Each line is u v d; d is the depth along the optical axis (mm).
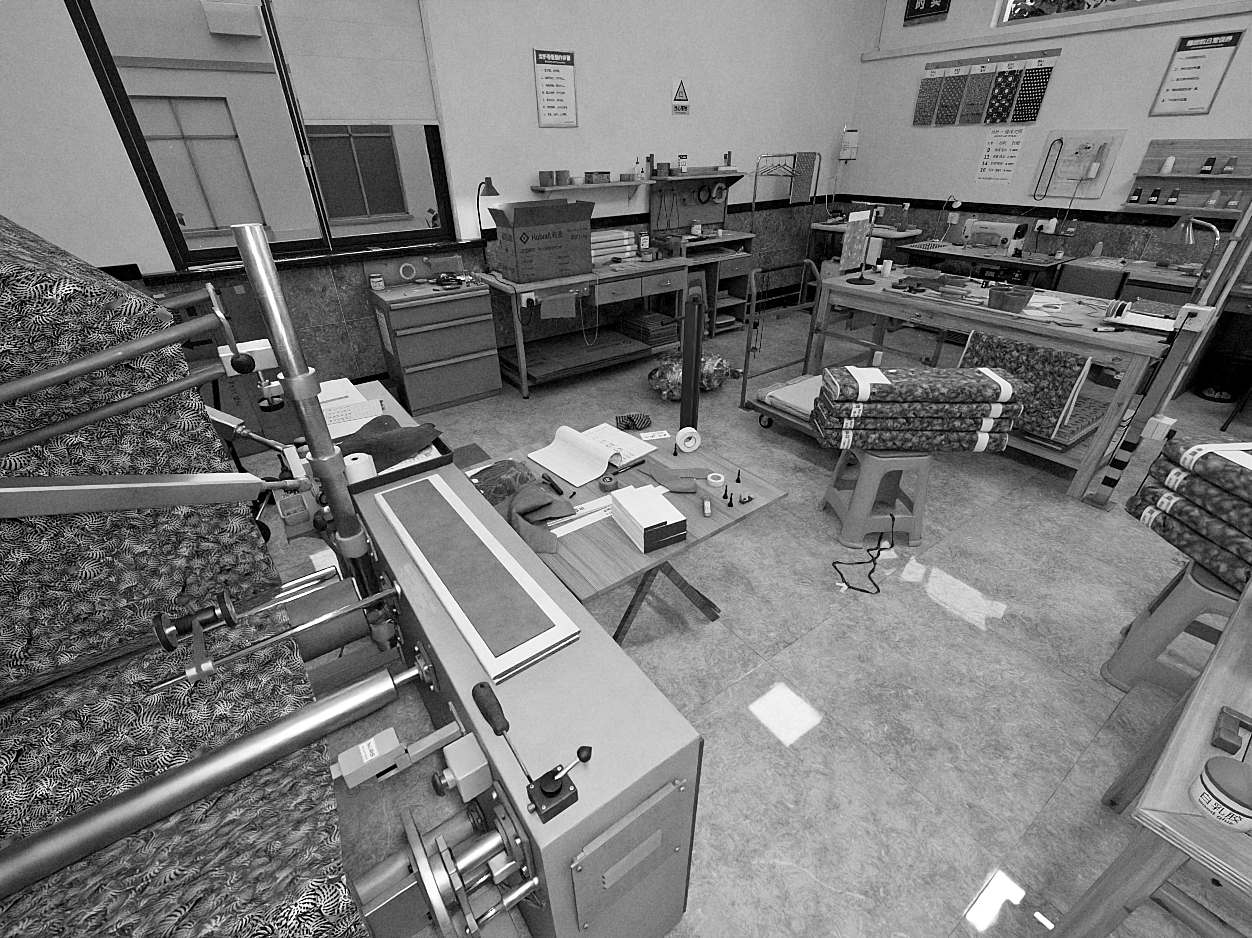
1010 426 2255
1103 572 2354
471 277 3842
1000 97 4558
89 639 1220
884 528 2481
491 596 1134
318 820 857
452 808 1562
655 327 4496
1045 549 2490
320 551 2563
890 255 5130
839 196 5952
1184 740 877
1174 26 3712
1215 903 1341
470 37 3443
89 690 1069
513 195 3996
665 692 1878
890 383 2205
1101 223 4305
